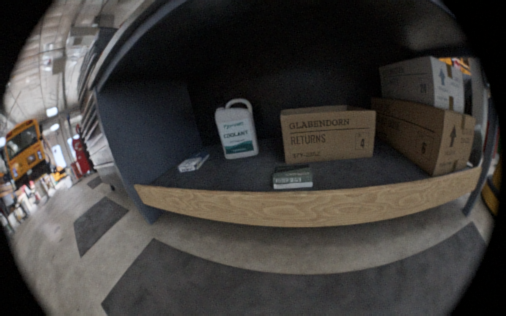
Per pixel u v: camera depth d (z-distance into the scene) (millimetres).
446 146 150
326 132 479
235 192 385
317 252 388
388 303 117
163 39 323
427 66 139
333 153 506
